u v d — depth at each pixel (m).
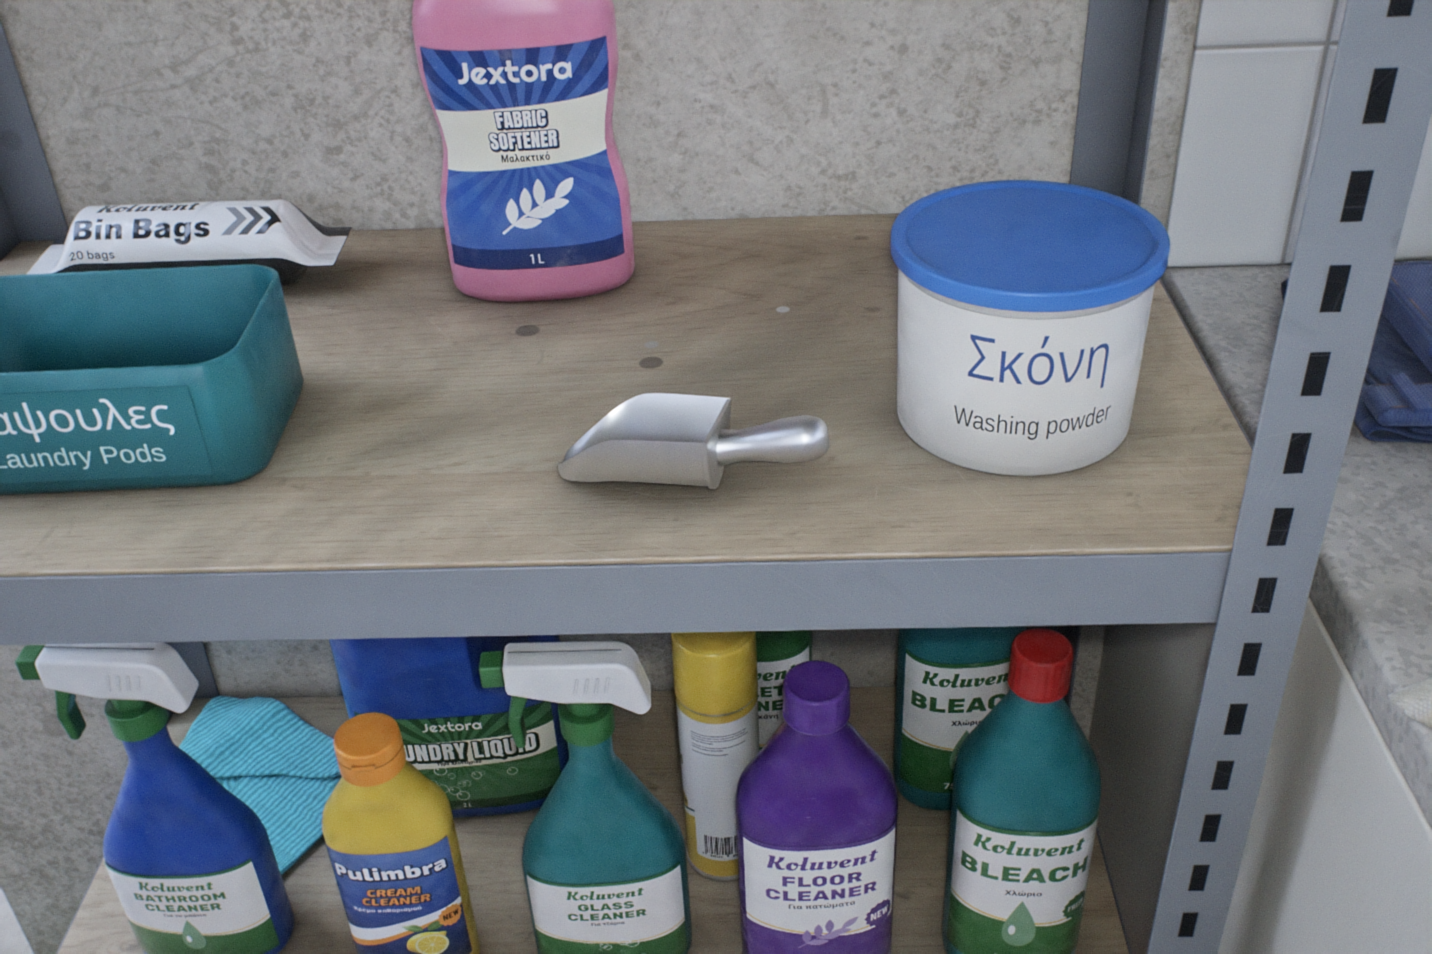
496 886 1.009
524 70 0.758
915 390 0.677
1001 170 0.917
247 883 0.918
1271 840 0.763
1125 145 0.899
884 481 0.668
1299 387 0.563
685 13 0.864
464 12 0.743
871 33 0.869
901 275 0.663
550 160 0.792
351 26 0.874
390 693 0.987
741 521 0.647
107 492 0.690
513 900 0.998
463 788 1.041
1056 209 0.681
